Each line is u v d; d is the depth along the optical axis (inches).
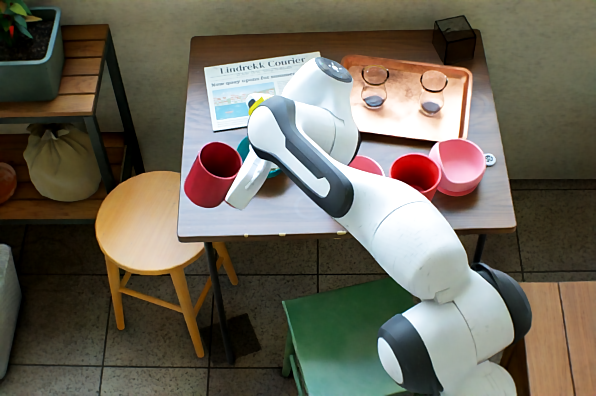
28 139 100.49
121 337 105.27
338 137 57.65
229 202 62.66
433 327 48.34
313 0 92.82
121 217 93.62
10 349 104.05
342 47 91.01
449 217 79.33
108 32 95.30
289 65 89.55
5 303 100.79
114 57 98.09
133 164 112.96
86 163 100.13
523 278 108.39
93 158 101.40
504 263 109.54
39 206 103.38
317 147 54.06
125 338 105.19
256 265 110.33
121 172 116.15
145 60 99.94
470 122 85.23
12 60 85.78
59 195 102.16
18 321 106.68
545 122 107.52
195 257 90.97
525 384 87.78
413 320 48.86
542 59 99.04
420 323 48.59
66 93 89.77
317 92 58.94
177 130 109.48
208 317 106.52
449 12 93.82
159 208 94.13
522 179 116.45
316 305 88.27
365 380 83.72
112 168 106.15
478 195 80.55
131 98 104.93
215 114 86.27
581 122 107.38
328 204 52.22
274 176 81.13
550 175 115.78
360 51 90.65
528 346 82.95
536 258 109.80
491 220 79.03
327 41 91.53
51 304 107.90
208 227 79.38
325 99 58.77
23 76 85.73
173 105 105.89
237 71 89.28
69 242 112.81
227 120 85.82
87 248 112.25
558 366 81.70
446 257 48.31
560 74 100.87
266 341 104.61
